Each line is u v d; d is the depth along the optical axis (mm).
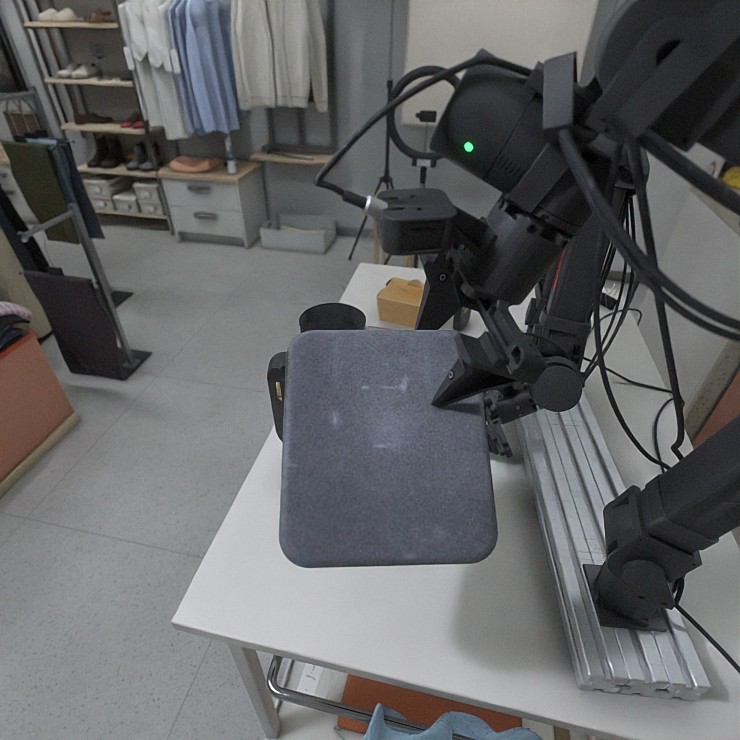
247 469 1754
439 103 2630
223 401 2054
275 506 667
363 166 3235
